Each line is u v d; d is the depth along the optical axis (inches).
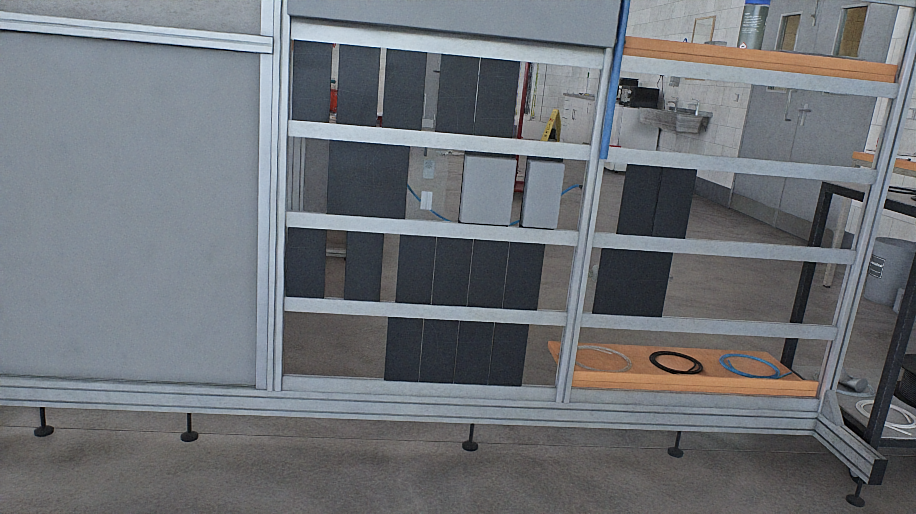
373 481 71.23
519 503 69.86
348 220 70.61
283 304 72.28
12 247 68.96
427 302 74.13
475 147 69.75
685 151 311.33
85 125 66.43
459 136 69.30
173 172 68.41
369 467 73.64
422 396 76.58
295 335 106.68
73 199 68.23
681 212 73.98
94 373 73.37
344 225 70.71
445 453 77.74
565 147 70.60
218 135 67.84
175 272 71.19
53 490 64.93
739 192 260.27
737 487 76.38
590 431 85.74
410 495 69.48
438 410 77.05
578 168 349.74
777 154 236.11
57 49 64.35
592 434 85.05
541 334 116.89
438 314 74.33
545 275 152.44
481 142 69.67
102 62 65.03
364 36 65.86
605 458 79.83
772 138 239.87
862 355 121.25
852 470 75.38
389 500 68.36
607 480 75.41
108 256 70.10
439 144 69.34
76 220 68.82
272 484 69.12
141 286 71.26
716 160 72.46
